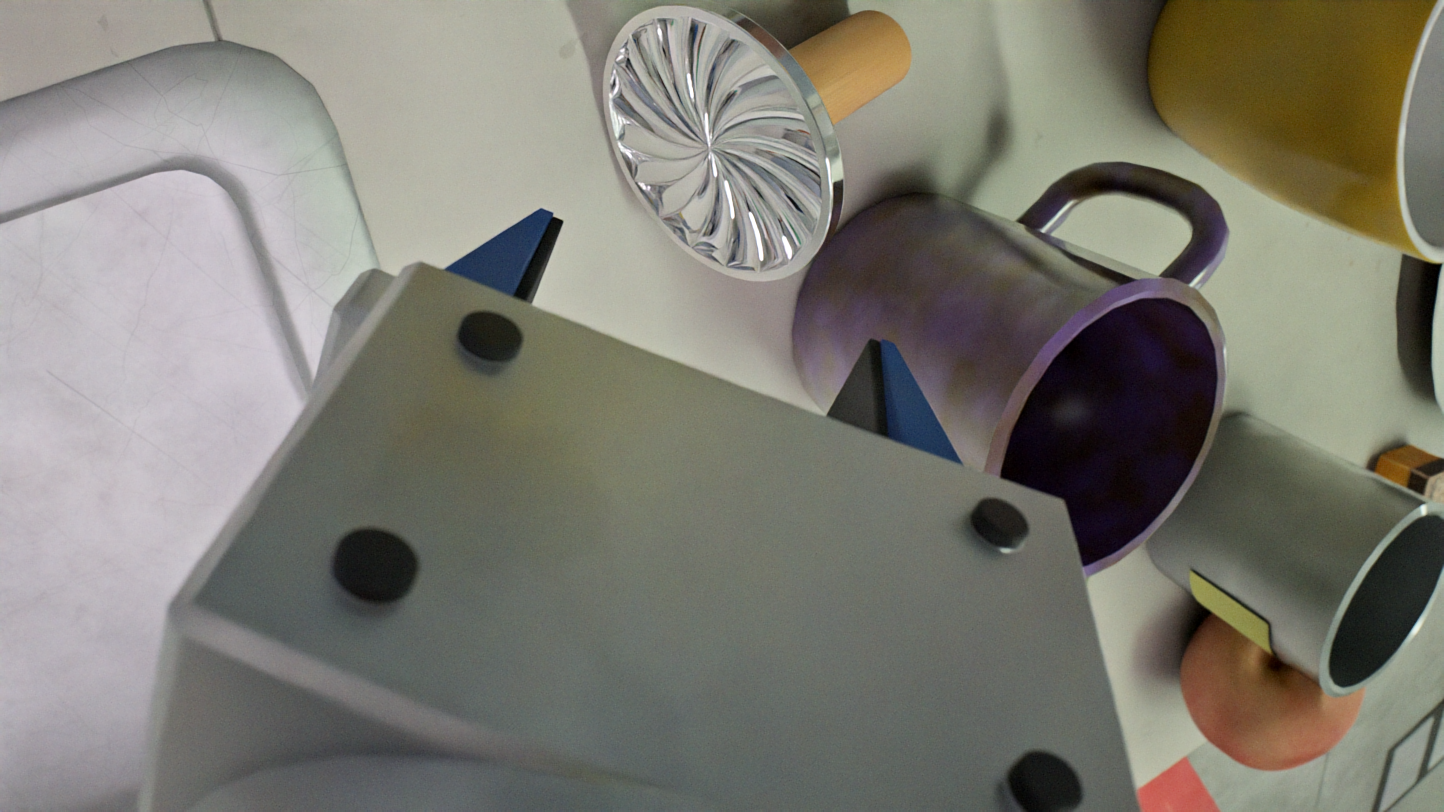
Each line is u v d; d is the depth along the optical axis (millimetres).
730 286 307
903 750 74
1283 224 389
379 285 131
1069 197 307
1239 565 351
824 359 298
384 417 90
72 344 431
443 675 68
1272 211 385
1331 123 262
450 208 275
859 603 87
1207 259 255
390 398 92
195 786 73
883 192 318
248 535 73
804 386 319
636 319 299
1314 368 419
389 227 271
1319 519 333
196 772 72
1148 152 354
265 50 252
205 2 246
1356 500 330
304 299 266
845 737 73
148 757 74
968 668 83
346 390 91
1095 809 72
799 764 70
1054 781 72
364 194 267
